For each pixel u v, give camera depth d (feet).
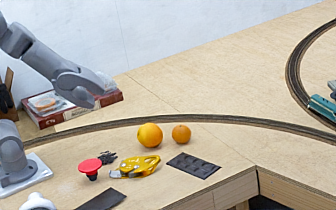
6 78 6.311
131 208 4.743
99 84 5.112
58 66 4.989
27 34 4.851
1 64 6.323
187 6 7.137
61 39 6.541
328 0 8.072
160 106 6.160
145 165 5.112
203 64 6.893
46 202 4.519
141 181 5.046
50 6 6.364
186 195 4.783
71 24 6.538
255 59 6.800
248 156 5.129
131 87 6.652
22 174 5.252
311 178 4.730
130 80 6.814
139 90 6.556
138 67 7.095
